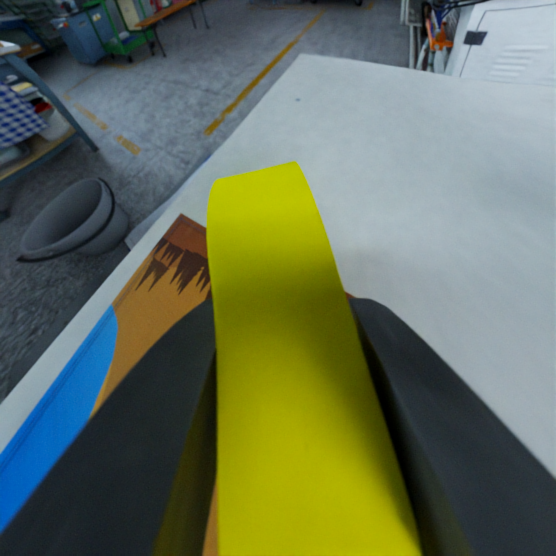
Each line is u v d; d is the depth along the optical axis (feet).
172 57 7.933
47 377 0.486
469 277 0.462
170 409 0.179
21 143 4.033
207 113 5.038
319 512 0.201
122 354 0.466
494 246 0.496
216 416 0.220
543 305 0.443
